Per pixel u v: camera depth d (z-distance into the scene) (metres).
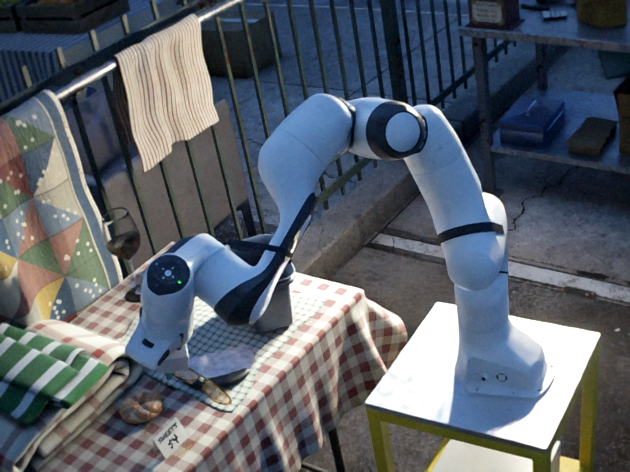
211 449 1.676
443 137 1.571
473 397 1.833
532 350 1.814
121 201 2.833
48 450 1.684
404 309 3.193
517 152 3.573
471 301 1.749
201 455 1.658
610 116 3.719
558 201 3.662
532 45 4.868
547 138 3.564
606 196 3.641
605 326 2.939
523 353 1.800
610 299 3.059
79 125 2.351
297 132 1.452
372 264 3.468
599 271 3.208
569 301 3.085
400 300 3.242
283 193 1.444
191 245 1.425
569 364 1.871
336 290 2.051
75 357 1.777
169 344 1.448
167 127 2.404
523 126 3.542
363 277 3.402
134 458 1.675
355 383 2.061
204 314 2.048
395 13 3.539
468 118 4.185
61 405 1.669
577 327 2.959
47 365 1.747
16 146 1.959
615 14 3.120
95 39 2.323
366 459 2.601
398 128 1.459
